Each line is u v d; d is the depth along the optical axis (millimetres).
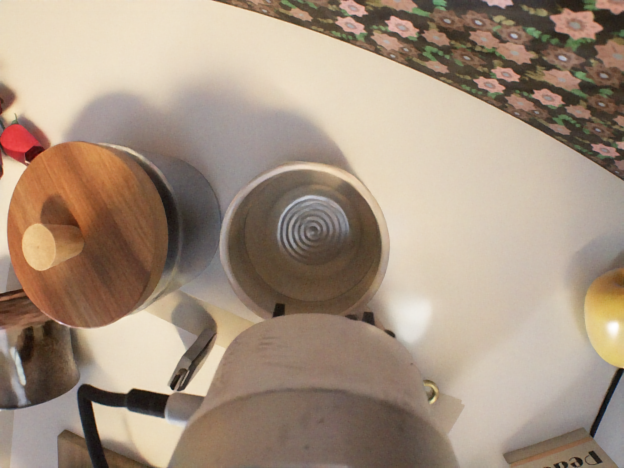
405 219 276
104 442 319
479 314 280
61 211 175
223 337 296
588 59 145
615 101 165
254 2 246
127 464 308
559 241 269
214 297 293
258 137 276
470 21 168
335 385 78
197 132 278
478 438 293
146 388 307
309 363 103
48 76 281
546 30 143
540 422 288
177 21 269
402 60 255
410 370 116
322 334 116
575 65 156
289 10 241
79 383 313
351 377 99
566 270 272
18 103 285
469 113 263
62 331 267
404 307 284
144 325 300
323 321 124
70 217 175
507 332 281
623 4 104
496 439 292
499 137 264
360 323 128
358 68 265
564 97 193
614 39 122
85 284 178
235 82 272
